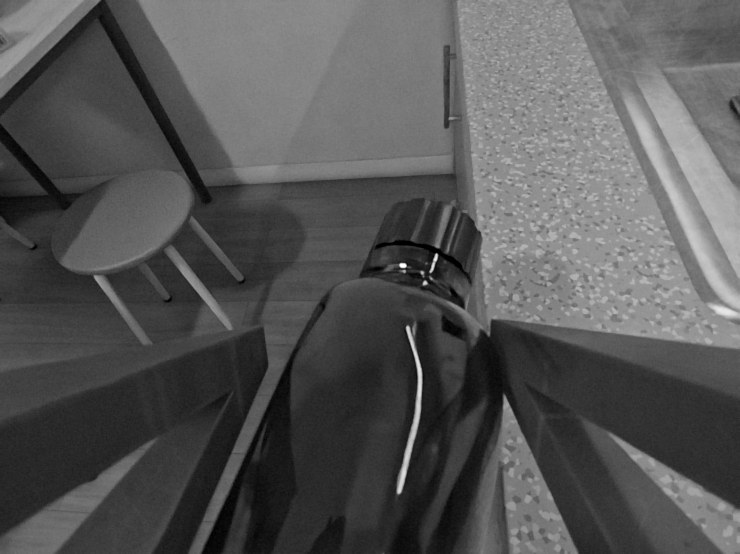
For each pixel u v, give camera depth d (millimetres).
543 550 148
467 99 309
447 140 1519
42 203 1840
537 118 286
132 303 1447
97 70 1414
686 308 193
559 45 336
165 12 1259
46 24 991
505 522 155
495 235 232
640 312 195
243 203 1673
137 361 59
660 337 187
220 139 1588
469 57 342
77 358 61
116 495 65
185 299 1427
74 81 1451
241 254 1515
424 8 1199
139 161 1697
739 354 50
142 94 1354
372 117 1472
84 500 1084
